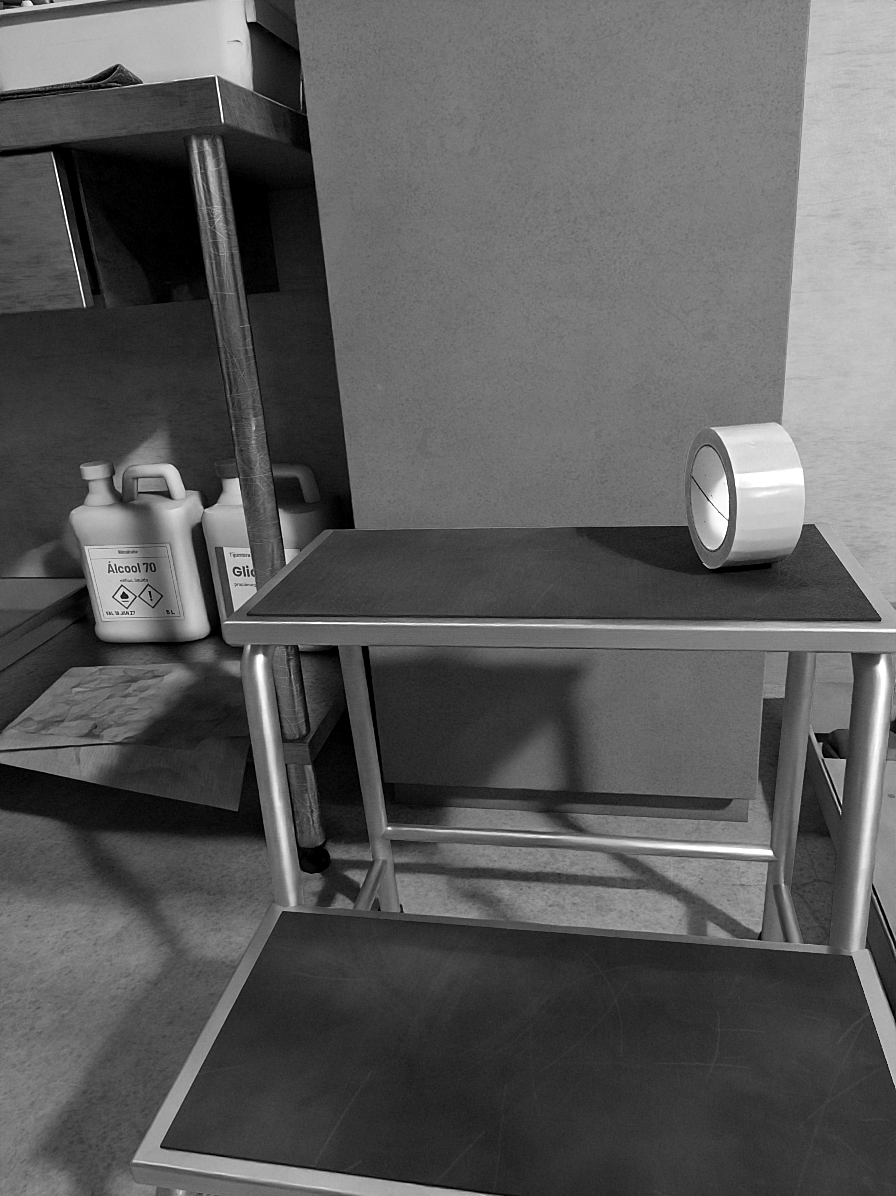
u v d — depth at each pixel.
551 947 0.629
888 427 1.316
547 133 0.856
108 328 1.486
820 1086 0.511
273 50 1.008
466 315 0.934
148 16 0.914
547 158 0.864
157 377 1.503
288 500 1.254
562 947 0.629
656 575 0.635
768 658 1.487
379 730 1.152
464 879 1.078
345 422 1.003
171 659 1.290
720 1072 0.524
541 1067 0.536
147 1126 0.789
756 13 0.789
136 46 0.929
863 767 0.565
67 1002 0.934
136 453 1.564
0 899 1.103
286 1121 0.513
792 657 0.771
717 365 0.906
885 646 0.530
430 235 0.911
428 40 0.845
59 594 1.510
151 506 1.277
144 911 1.063
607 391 0.936
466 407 0.971
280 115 0.892
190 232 1.063
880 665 0.547
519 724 1.109
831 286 1.260
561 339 0.925
